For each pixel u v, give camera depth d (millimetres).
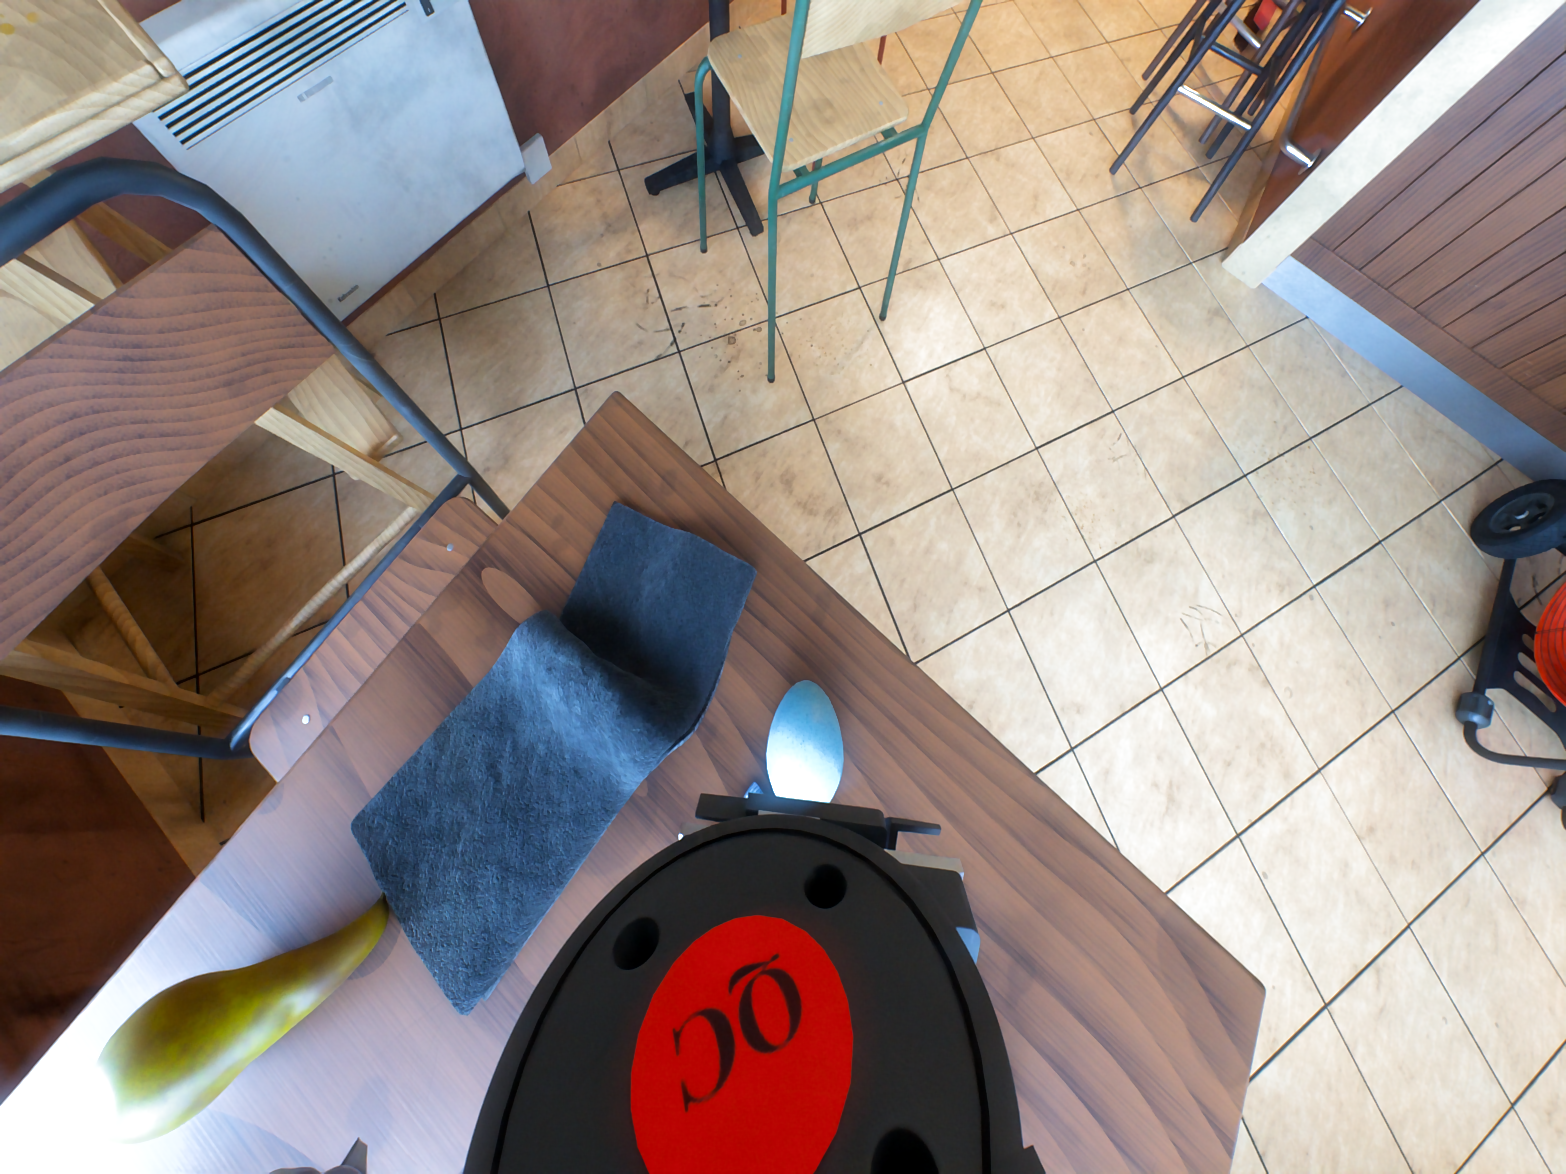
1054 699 1189
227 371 478
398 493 905
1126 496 1376
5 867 676
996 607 1242
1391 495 1470
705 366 1360
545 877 334
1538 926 1150
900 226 1244
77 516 436
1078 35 1980
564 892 343
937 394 1410
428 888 328
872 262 1528
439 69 1020
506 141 1207
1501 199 1261
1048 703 1185
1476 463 1540
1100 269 1618
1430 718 1275
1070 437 1414
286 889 328
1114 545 1327
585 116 1454
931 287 1523
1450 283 1405
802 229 1538
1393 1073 1033
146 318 422
